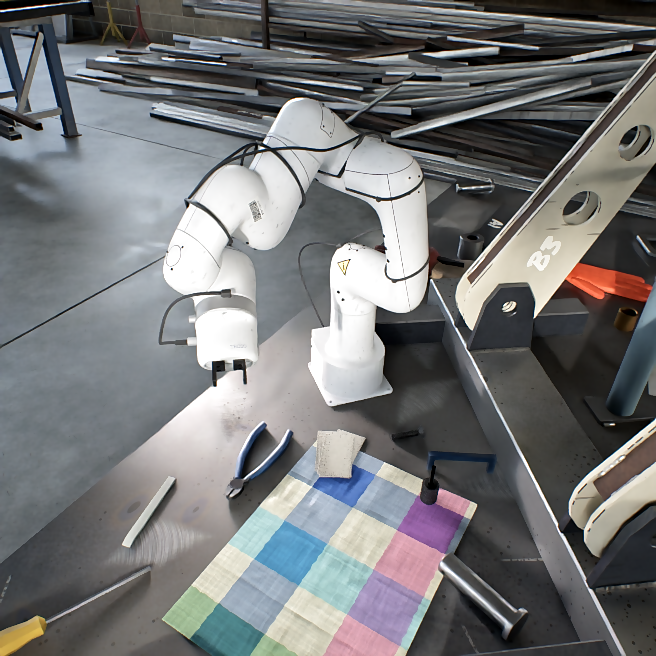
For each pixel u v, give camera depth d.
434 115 4.658
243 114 5.209
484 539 0.821
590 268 1.438
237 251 0.740
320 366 1.052
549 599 0.750
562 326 1.214
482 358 1.033
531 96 4.009
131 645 0.692
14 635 0.674
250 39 6.800
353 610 0.731
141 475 0.903
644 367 0.956
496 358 1.034
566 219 0.979
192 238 0.676
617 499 0.615
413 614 0.727
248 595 0.744
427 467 0.919
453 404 1.050
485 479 0.910
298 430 0.989
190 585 0.756
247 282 0.727
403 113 4.640
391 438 0.969
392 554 0.796
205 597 0.742
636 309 1.323
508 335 1.037
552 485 0.801
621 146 0.978
